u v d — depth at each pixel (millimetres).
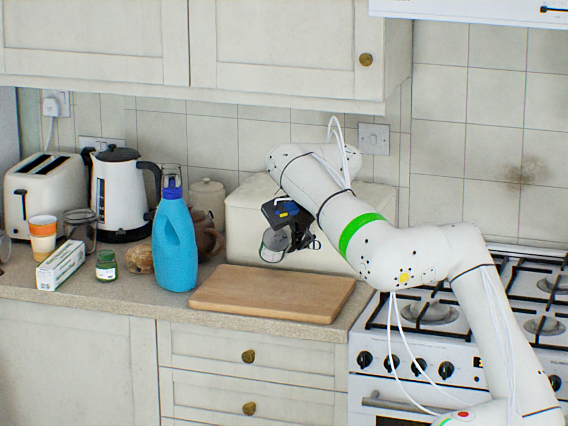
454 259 2967
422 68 3683
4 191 3829
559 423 2856
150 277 3623
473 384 3268
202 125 3939
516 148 3672
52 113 4051
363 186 3716
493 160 3703
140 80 3613
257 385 3483
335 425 3450
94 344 3607
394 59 3498
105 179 3819
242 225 3647
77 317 3587
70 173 3882
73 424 3714
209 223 3693
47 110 4053
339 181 3296
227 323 3405
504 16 3098
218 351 3496
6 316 3658
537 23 3079
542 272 3571
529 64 3588
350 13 3385
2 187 4035
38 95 4074
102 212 3846
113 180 3815
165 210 3484
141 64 3598
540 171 3672
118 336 3576
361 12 3367
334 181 3145
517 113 3640
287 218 3365
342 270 3596
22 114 4119
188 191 3902
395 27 3475
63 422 3723
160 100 3955
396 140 3771
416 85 3703
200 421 3572
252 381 3484
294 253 3624
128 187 3829
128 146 4035
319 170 3160
